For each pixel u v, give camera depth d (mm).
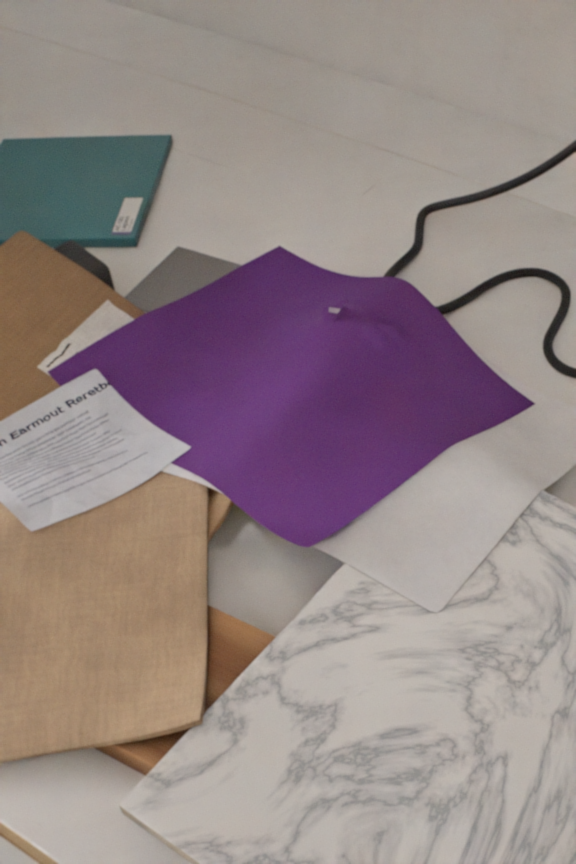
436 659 682
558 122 1046
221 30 1186
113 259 952
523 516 746
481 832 621
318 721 655
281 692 664
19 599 706
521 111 1060
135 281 934
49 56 1167
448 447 775
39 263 880
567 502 787
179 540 735
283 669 673
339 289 895
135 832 642
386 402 793
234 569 754
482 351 879
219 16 1175
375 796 630
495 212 986
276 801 625
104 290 886
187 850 606
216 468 758
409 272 937
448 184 1012
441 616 699
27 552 727
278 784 631
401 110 1088
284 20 1134
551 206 992
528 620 700
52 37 1192
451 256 949
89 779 662
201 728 648
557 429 827
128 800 621
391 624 694
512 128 1067
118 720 658
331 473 757
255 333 880
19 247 882
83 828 643
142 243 965
